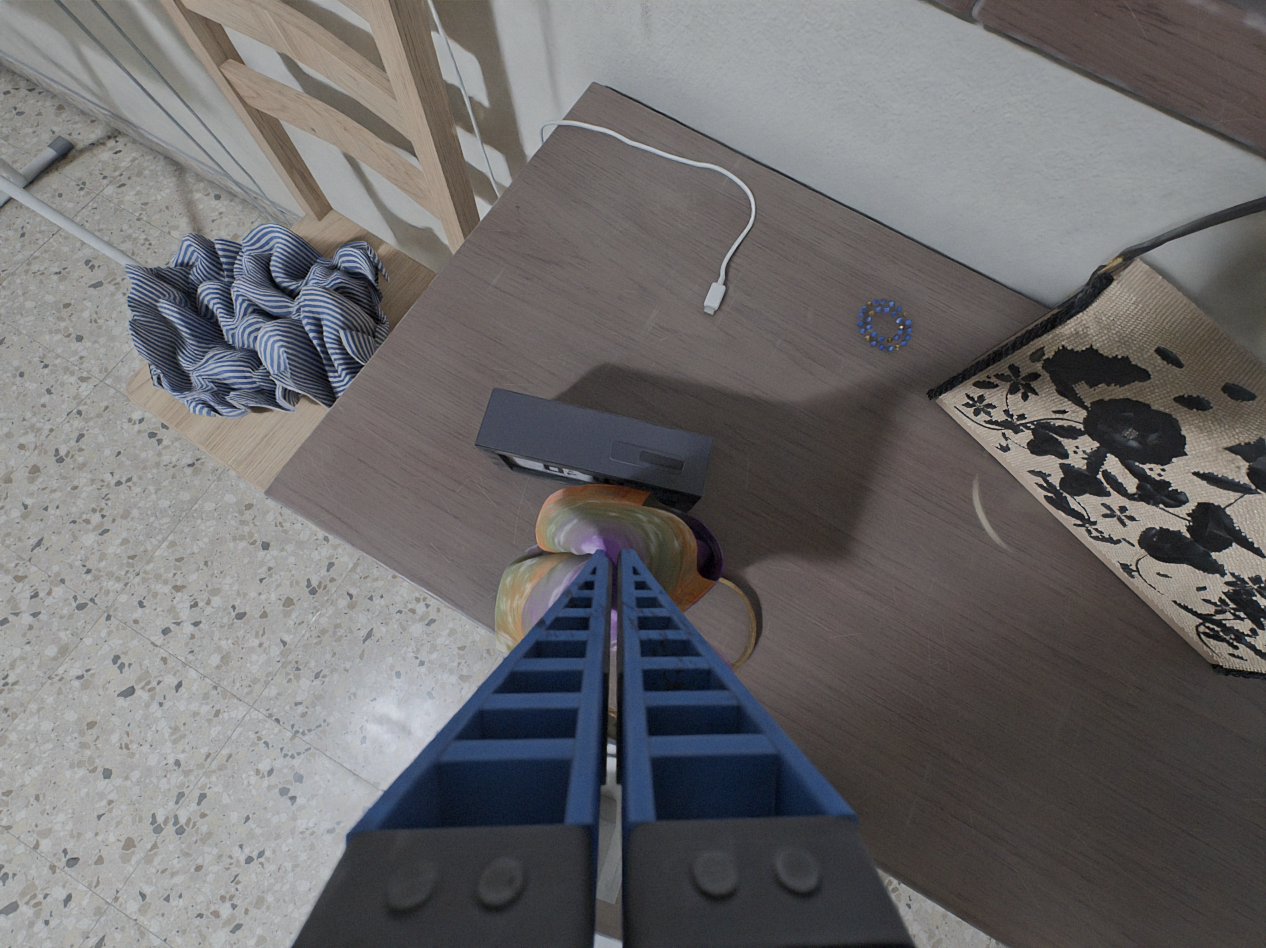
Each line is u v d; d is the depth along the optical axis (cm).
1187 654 35.8
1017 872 31.7
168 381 69.5
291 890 99.1
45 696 105.0
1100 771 33.5
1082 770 33.4
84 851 98.7
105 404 121.3
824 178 44.4
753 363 39.6
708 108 44.3
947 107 34.9
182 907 97.3
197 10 56.4
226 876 99.0
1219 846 32.8
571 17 43.4
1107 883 31.8
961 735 33.5
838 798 5.7
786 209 43.6
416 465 36.0
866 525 36.8
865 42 34.1
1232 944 31.4
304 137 89.1
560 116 54.0
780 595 35.2
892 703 33.8
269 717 106.5
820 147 42.2
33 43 118.5
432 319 38.9
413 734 107.3
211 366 68.6
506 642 31.8
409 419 36.8
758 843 5.1
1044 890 31.5
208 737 104.9
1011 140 34.7
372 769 105.2
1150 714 34.6
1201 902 31.9
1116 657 35.5
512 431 29.9
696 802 6.5
